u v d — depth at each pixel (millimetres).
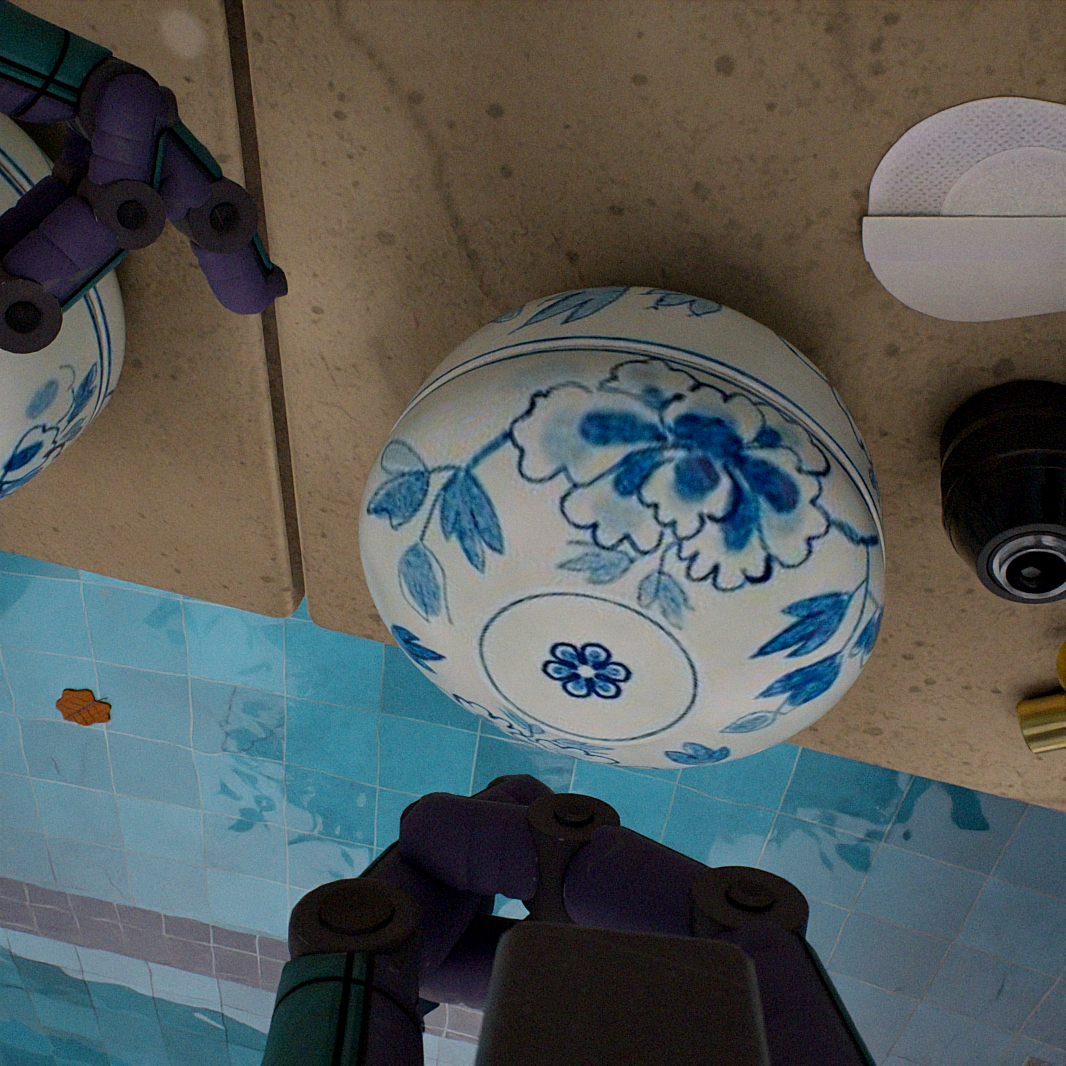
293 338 335
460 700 288
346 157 288
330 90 276
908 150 251
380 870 120
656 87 256
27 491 417
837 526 231
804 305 285
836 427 244
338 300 321
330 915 109
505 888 119
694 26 245
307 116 283
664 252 285
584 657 249
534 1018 52
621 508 225
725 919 103
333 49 269
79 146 172
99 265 165
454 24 257
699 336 238
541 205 284
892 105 246
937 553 331
